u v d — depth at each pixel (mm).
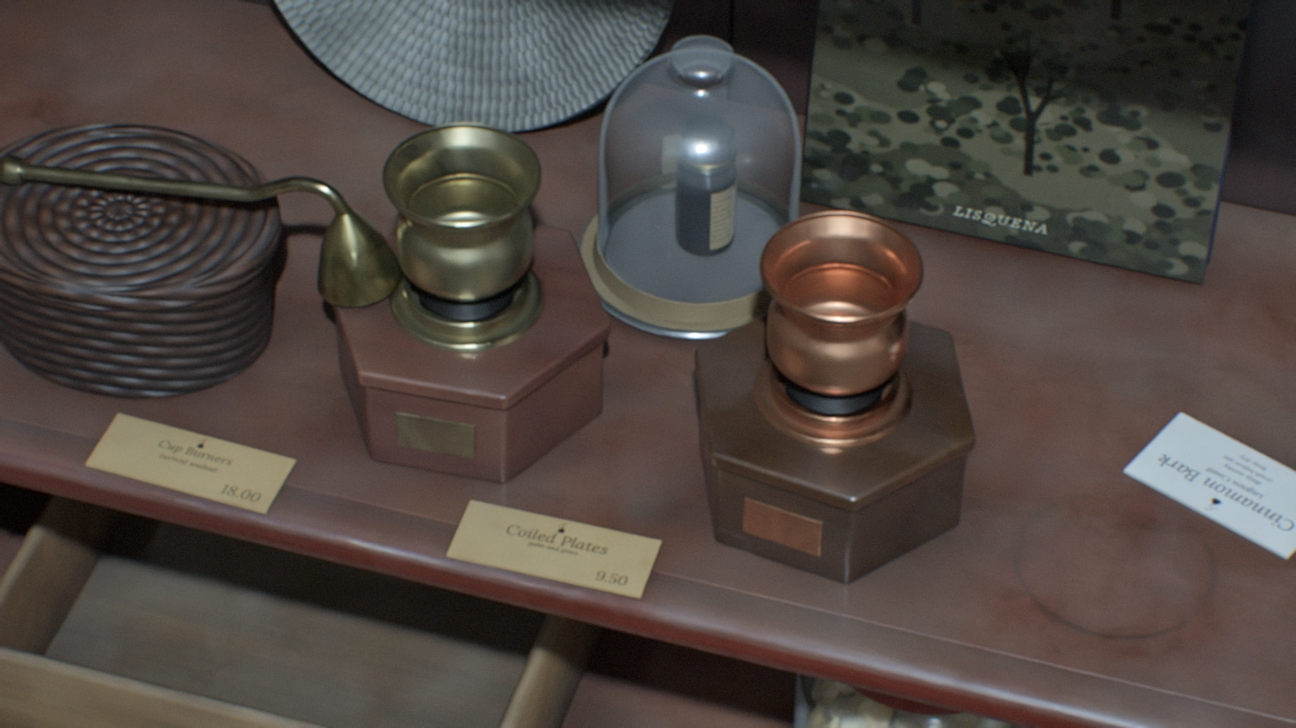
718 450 1307
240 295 1378
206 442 1378
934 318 1436
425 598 1632
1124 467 1373
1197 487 1364
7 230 1380
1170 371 1414
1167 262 1447
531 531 1344
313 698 1586
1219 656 1301
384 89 1525
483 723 1576
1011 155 1443
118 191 1398
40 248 1372
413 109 1523
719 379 1336
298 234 1472
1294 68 1436
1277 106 1451
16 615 1561
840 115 1457
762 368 1337
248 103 1536
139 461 1370
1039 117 1429
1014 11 1407
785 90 1527
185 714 1505
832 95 1453
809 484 1295
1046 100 1424
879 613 1315
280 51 1563
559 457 1375
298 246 1466
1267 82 1445
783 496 1308
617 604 1322
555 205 1487
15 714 1542
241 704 1583
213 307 1372
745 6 1503
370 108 1534
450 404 1341
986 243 1471
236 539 1659
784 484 1300
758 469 1302
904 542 1331
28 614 1575
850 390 1295
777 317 1298
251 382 1405
